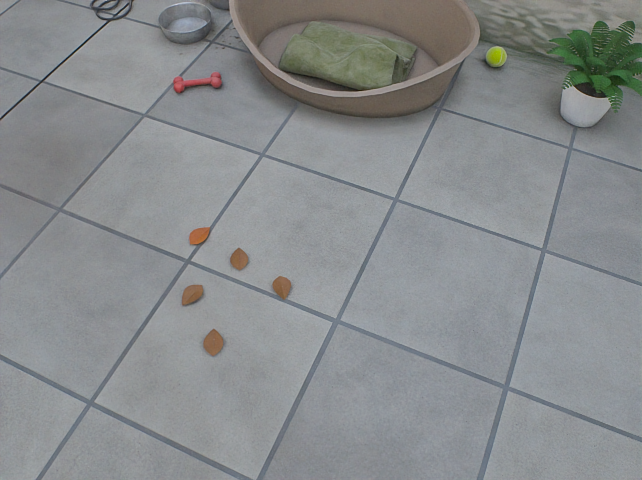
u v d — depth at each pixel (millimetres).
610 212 1573
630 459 1187
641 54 1544
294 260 1470
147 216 1547
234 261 1460
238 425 1225
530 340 1347
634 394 1270
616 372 1301
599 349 1334
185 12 2057
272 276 1442
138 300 1398
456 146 1711
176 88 1811
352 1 1997
